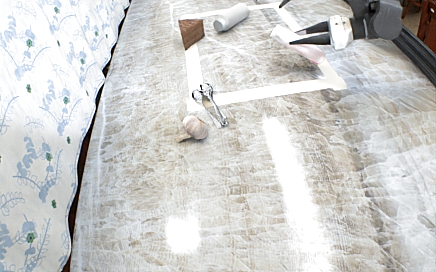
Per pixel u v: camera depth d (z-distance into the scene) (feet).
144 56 2.583
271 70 2.170
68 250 1.360
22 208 1.075
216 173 1.609
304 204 1.400
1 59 1.081
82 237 1.433
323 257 1.198
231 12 2.591
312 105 1.859
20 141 1.165
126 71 2.456
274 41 2.459
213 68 2.283
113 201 1.571
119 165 1.743
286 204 1.418
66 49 1.790
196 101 2.020
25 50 1.293
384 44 2.281
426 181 1.333
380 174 1.430
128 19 3.302
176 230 1.408
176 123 1.918
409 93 1.816
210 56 2.412
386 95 1.832
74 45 1.920
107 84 2.368
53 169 1.430
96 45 2.402
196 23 2.466
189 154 1.726
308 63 2.180
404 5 8.894
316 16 2.739
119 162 1.760
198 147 1.753
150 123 1.954
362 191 1.385
